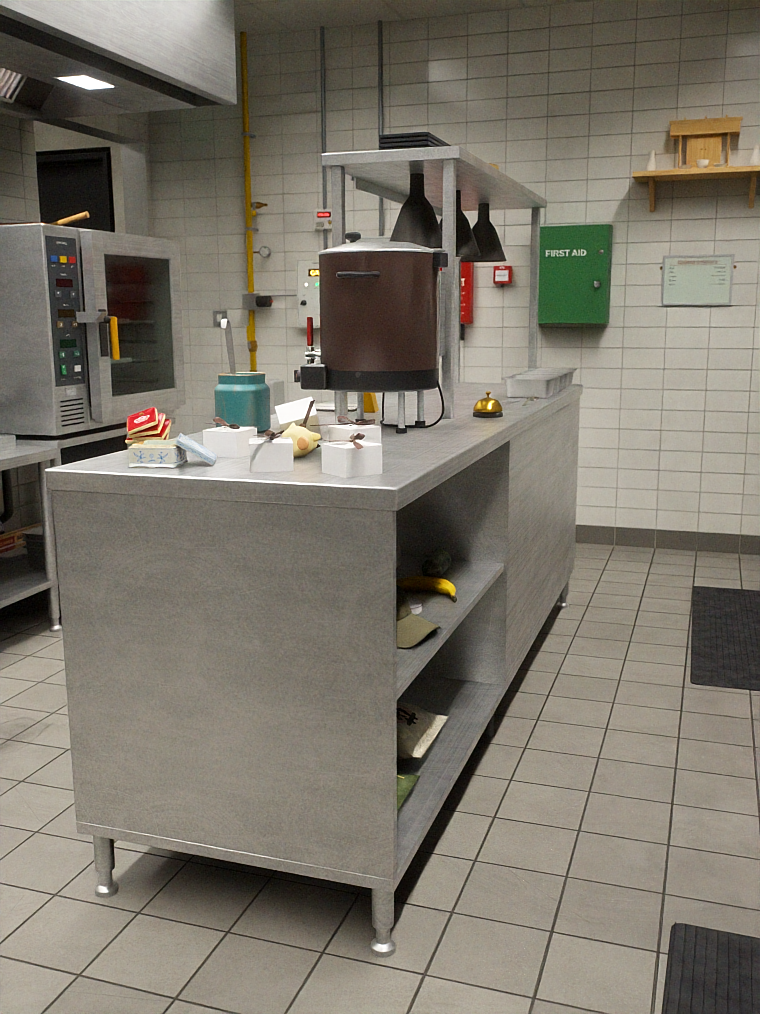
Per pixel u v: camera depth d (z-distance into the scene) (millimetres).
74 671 1937
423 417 2521
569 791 2483
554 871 2131
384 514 1664
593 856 2188
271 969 1820
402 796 2057
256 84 5202
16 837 2282
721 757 2666
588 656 3446
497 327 5033
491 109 4843
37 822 2349
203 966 1829
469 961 1839
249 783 1853
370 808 1779
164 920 1968
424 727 2309
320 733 1783
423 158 2547
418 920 1963
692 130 4486
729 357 4705
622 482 4977
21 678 3272
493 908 2001
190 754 1884
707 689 3142
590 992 1753
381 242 2303
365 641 1720
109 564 1862
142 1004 1730
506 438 2489
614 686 3171
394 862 1789
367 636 1717
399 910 1996
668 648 3522
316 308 5239
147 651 1872
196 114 5341
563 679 3234
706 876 2109
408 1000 1736
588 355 4914
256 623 1783
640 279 4768
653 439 4889
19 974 1810
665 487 4914
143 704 1898
